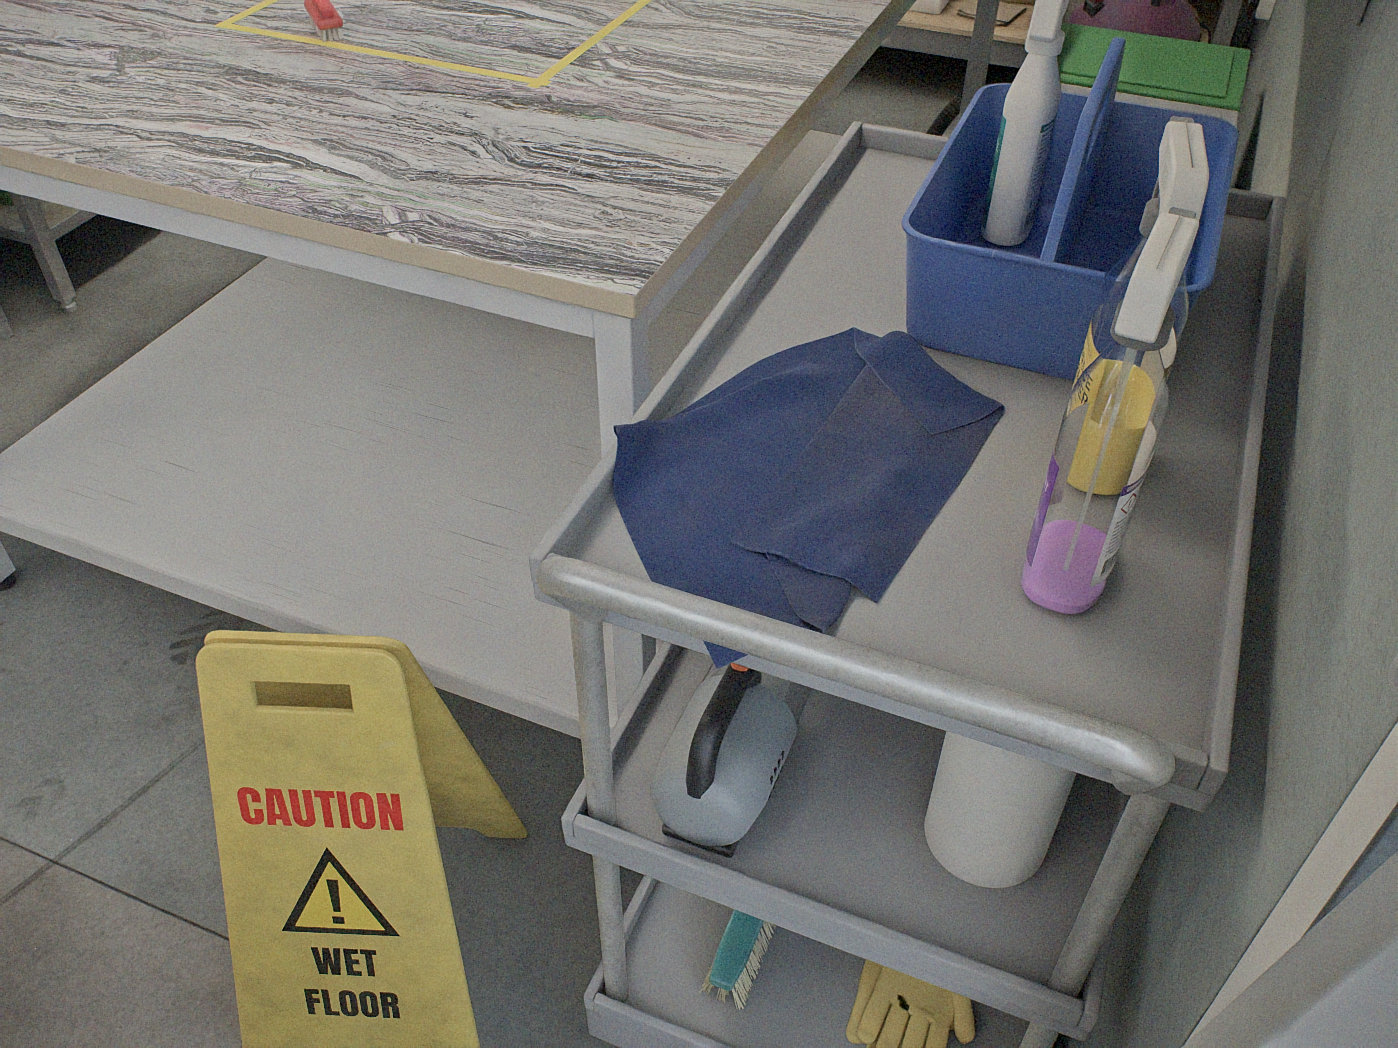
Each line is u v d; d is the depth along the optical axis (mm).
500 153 1291
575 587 729
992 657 811
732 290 1110
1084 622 836
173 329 2251
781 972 1355
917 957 983
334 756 1223
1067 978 946
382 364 2172
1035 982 984
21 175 1330
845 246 1222
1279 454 1037
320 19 1506
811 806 1109
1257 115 2420
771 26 1576
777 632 694
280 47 1509
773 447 976
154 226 1295
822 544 880
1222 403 1028
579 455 1983
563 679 1626
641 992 1336
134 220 1302
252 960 1366
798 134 1452
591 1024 1347
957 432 993
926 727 1178
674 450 967
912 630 829
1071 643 821
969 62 2628
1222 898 775
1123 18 2691
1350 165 1099
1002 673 801
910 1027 1295
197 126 1335
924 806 1110
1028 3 3547
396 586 1754
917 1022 1298
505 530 1846
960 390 1024
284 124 1341
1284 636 814
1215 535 904
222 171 1255
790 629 696
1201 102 2196
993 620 837
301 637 1178
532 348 2213
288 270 2412
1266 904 666
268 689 1283
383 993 1382
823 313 1128
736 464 959
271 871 1301
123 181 1254
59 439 2003
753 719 1056
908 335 1050
